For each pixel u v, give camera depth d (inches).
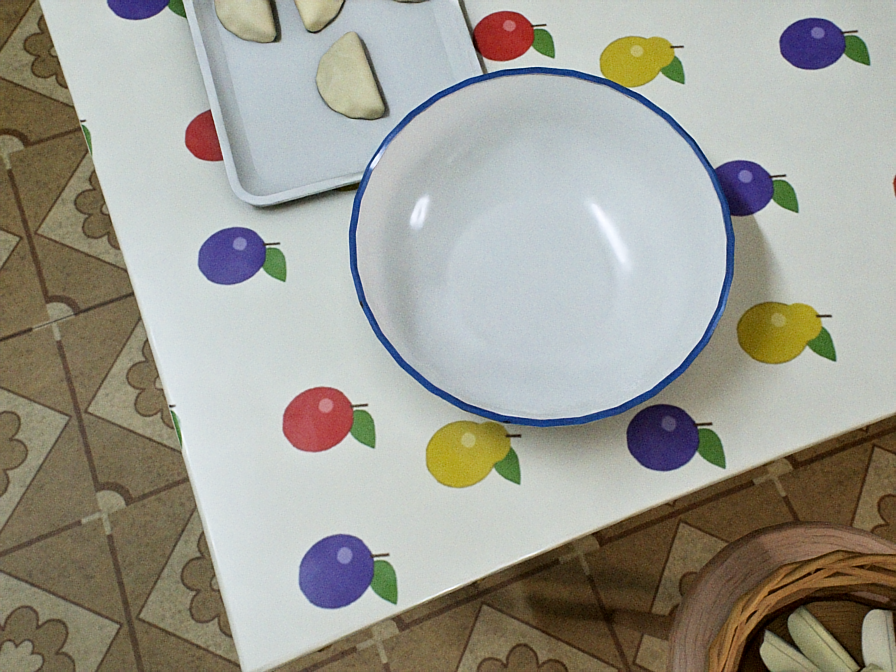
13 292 60.53
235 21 31.40
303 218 29.67
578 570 54.92
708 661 36.95
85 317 59.96
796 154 30.21
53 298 60.38
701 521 55.74
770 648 35.91
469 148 28.96
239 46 31.54
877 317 28.51
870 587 36.36
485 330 28.35
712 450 27.29
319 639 25.80
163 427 57.73
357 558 26.43
